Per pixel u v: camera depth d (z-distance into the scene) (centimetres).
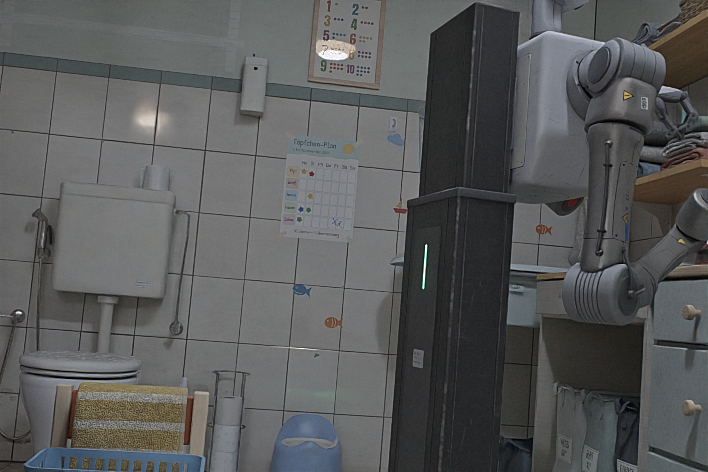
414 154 337.5
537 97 145.9
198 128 326.1
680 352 183.8
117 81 323.1
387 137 336.2
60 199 303.5
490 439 141.5
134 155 321.8
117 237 304.1
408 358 154.5
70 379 245.9
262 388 321.6
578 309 133.2
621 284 129.7
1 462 304.7
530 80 148.8
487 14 147.8
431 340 145.6
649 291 138.9
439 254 146.6
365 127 335.5
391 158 336.0
